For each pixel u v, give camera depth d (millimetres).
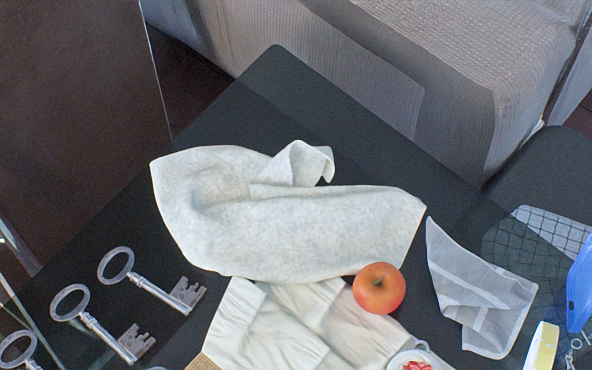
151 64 1720
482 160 1750
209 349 1333
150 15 2217
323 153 1400
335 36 1776
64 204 1760
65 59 1512
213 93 2350
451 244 1379
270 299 1352
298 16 1807
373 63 1758
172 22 2160
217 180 1410
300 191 1400
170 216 1393
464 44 1673
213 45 2114
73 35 1493
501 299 1337
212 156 1433
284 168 1403
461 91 1675
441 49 1685
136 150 1856
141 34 1640
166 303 1352
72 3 1446
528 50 1645
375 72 1772
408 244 1384
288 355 1325
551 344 1209
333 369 1314
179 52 2394
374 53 1740
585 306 1245
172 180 1425
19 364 1324
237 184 1420
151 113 1820
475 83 1667
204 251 1368
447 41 1682
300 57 1896
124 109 1735
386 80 1768
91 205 1841
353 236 1376
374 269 1315
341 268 1347
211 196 1410
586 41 1844
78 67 1551
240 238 1382
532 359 1287
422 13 1696
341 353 1328
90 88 1612
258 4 1859
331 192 1404
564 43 1659
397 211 1392
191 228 1371
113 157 1802
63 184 1718
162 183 1420
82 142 1688
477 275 1358
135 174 1908
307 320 1338
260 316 1345
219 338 1335
